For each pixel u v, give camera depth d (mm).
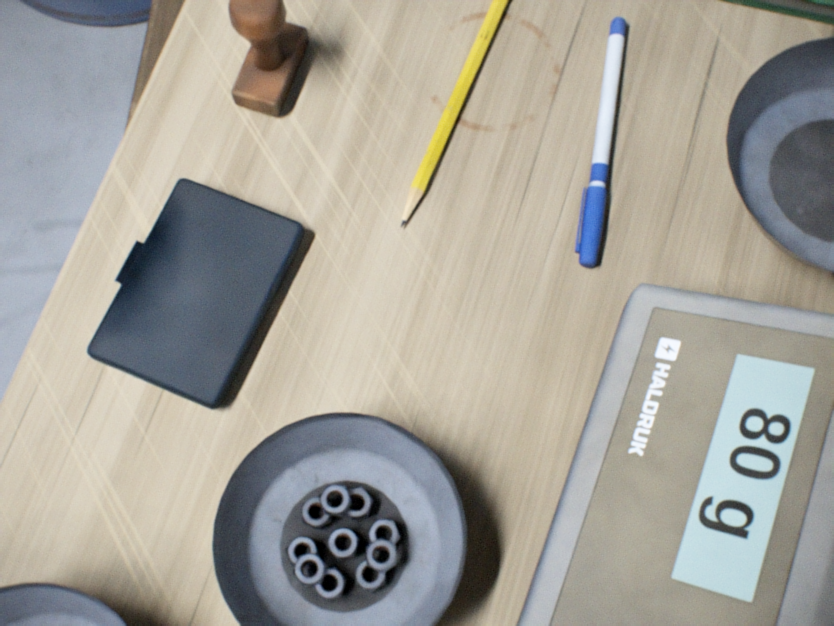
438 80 579
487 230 550
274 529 492
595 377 524
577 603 441
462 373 525
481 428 516
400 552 487
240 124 572
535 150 564
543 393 522
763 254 544
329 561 486
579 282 540
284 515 494
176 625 488
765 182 546
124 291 526
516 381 524
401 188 558
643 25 589
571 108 572
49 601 470
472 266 544
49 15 1482
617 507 453
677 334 476
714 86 576
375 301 538
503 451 512
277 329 534
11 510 506
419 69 581
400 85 578
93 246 550
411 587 483
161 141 569
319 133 569
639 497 451
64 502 507
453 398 521
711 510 436
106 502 507
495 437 515
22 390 525
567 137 567
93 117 1438
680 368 469
